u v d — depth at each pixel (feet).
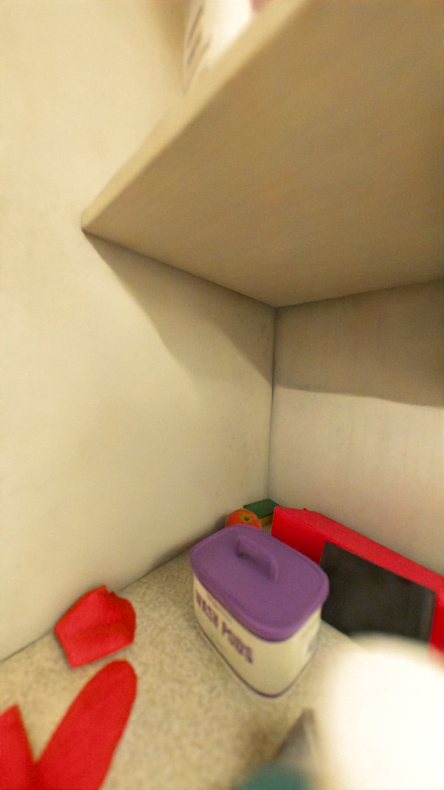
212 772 0.689
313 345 1.895
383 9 0.386
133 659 0.953
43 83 0.917
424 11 0.387
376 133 0.581
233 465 1.843
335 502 1.808
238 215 0.896
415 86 0.485
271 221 0.924
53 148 0.950
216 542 1.211
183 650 0.990
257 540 1.237
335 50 0.436
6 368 0.895
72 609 1.061
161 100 1.250
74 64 0.981
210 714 0.806
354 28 0.408
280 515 1.617
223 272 1.400
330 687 0.198
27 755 0.698
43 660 0.939
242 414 1.879
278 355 2.097
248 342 1.874
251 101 0.522
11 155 0.867
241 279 1.493
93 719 0.778
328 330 1.818
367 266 1.263
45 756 0.699
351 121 0.556
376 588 1.053
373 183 0.728
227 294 1.679
